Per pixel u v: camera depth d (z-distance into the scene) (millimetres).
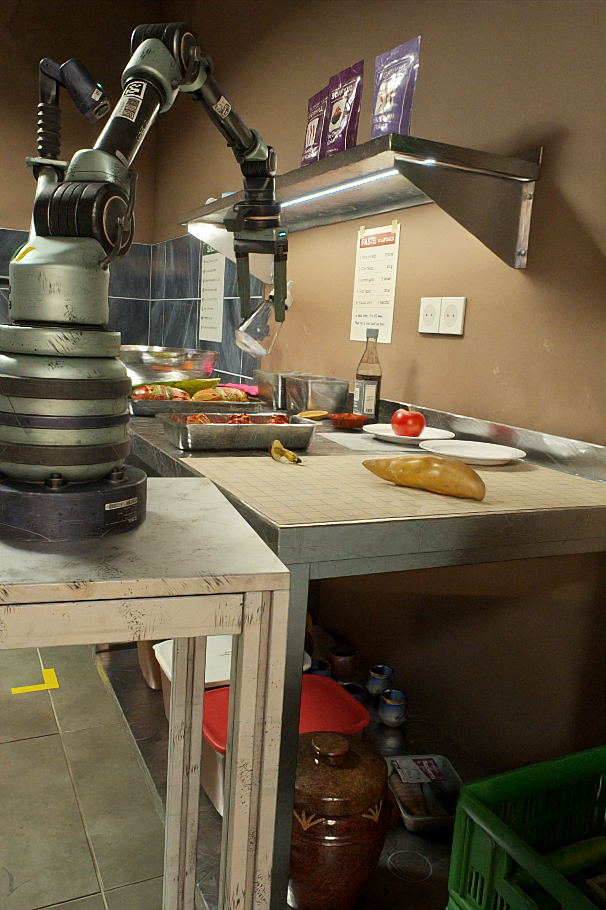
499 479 1235
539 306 1468
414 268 1857
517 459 1466
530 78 1483
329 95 1703
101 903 1401
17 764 1813
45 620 573
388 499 1029
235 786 647
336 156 1486
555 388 1432
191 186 3527
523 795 1039
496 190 1456
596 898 1010
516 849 885
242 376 2922
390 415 1896
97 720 2034
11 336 669
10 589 559
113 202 715
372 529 903
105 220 708
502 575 1575
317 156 1779
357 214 2108
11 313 688
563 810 1084
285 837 942
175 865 1033
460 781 1457
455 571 1721
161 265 3997
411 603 1887
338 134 1623
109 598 584
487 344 1610
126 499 707
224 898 691
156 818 1651
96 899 1410
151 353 2167
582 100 1363
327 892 1113
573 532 1054
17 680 2225
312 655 2068
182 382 1922
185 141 3606
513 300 1535
